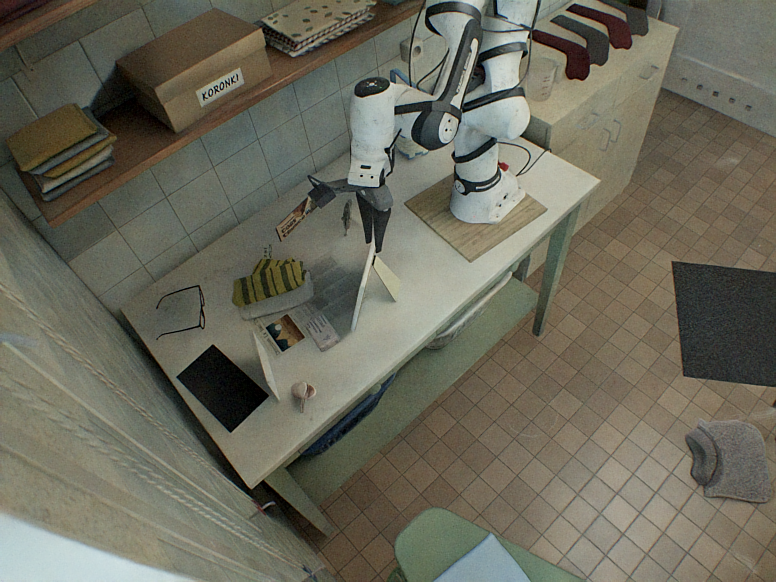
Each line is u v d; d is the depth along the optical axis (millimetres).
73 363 620
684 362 2074
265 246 1531
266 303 1392
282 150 1573
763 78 2624
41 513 280
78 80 1068
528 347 2207
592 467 1890
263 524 1161
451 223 1487
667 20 2814
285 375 1280
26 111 1030
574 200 1501
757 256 2330
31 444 325
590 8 2032
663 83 3082
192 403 1263
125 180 1015
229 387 1274
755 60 2598
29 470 305
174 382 1303
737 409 1938
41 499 292
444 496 1897
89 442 341
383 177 1067
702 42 2755
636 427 1954
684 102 3017
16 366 418
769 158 2682
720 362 2054
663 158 2761
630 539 1730
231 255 1528
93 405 550
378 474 1972
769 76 2593
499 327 2026
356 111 999
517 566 943
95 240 1316
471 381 2148
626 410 1997
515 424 2022
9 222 891
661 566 1666
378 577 1761
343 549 1828
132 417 720
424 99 1015
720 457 1836
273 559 914
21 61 965
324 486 1749
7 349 426
